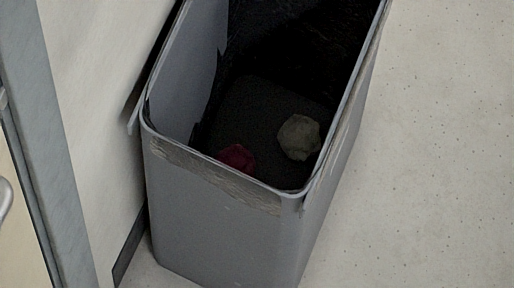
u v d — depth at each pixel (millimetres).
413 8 2638
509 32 2628
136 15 1849
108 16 1721
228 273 2290
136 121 1942
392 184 2509
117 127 1987
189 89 2220
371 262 2454
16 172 1620
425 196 2503
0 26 1320
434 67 2596
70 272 1984
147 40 1960
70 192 1813
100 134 1908
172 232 2244
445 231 2480
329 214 2483
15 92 1440
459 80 2588
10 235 1682
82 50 1669
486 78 2592
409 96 2572
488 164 2530
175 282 2427
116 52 1824
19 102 1465
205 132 2491
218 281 2352
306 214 2011
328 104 2532
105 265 2267
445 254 2465
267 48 2468
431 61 2600
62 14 1540
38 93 1517
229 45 2423
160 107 2049
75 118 1755
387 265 2453
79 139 1813
